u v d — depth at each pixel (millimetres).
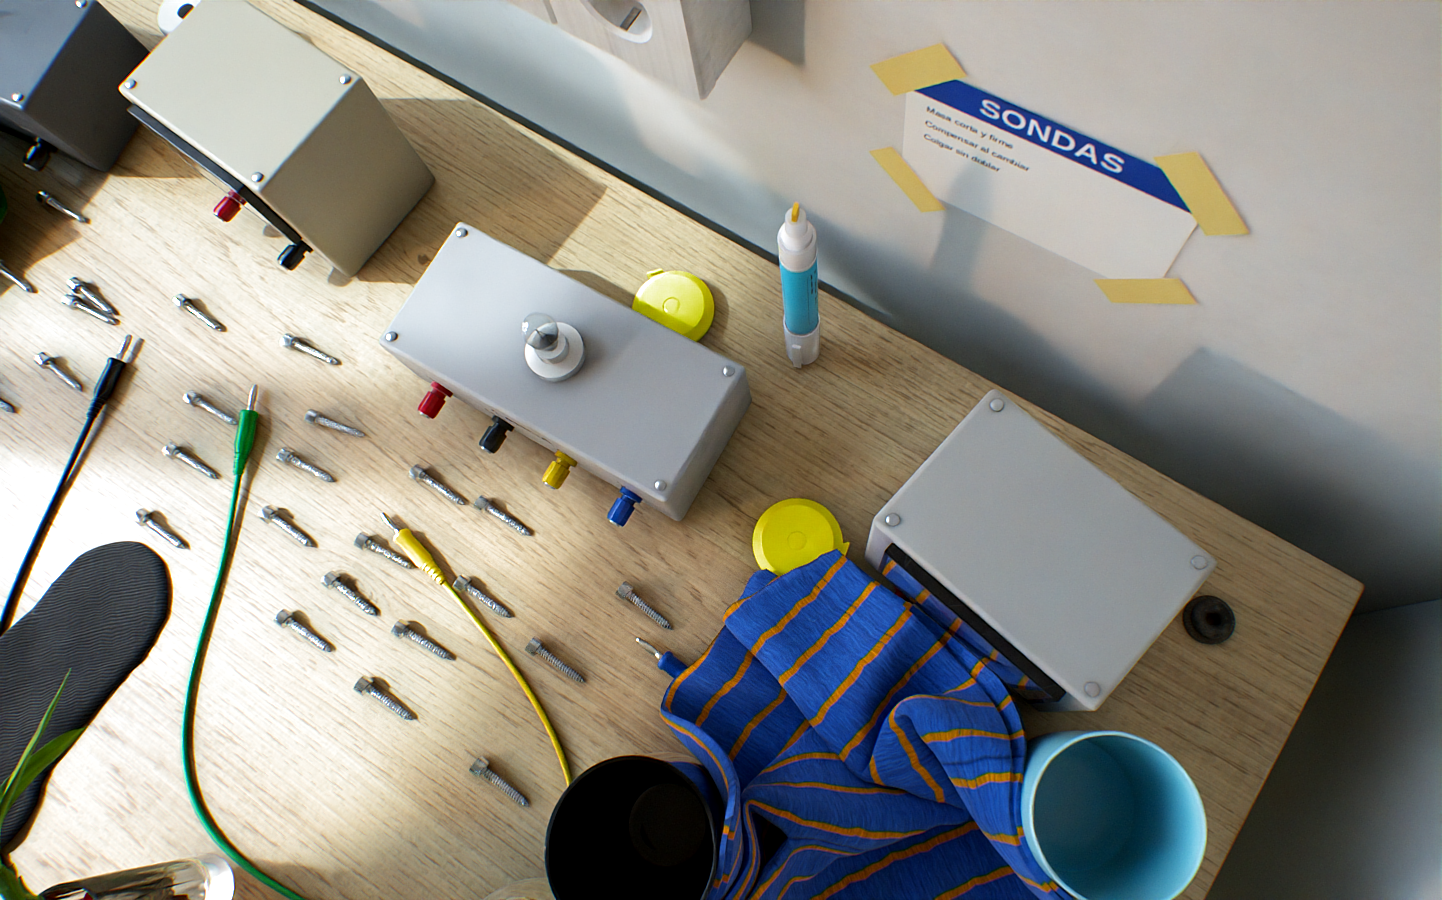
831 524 532
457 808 526
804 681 489
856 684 483
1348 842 490
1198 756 493
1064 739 417
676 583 546
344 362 605
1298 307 394
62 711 558
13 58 601
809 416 563
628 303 595
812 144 505
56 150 650
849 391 564
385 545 571
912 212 507
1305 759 578
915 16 376
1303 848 525
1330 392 432
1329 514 531
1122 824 479
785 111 492
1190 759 493
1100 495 424
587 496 565
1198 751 494
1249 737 493
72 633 573
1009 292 521
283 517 582
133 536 590
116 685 565
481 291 541
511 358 528
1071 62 349
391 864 523
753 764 509
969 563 423
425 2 636
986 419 439
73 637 572
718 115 537
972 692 480
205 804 542
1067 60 349
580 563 555
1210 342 453
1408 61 275
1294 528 571
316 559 573
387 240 625
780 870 450
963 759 438
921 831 471
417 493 577
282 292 624
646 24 428
